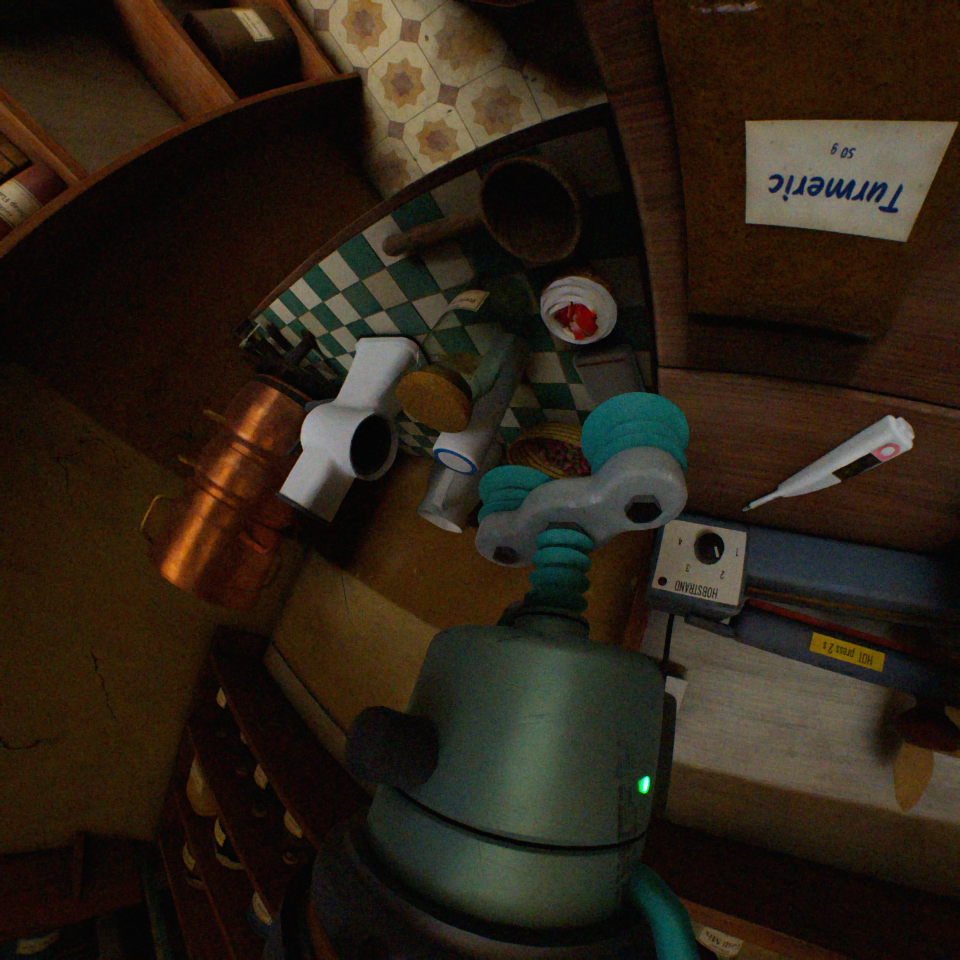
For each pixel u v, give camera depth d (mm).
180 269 420
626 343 269
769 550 168
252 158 437
